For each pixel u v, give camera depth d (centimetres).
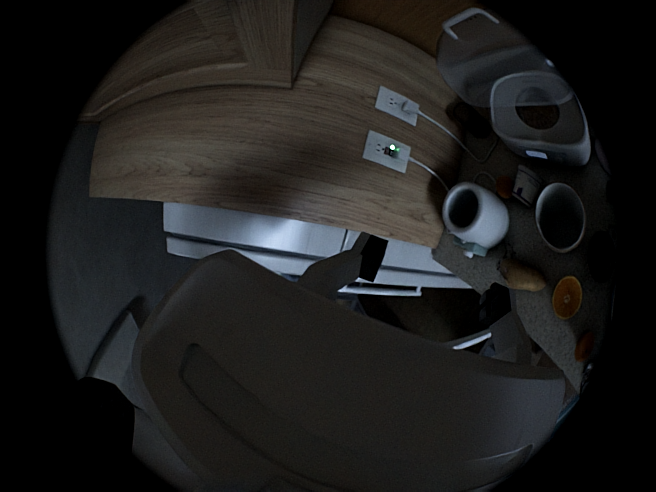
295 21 8.2
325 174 36.1
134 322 60.1
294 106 29.2
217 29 5.9
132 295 66.4
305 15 8.6
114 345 34.4
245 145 30.4
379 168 37.7
